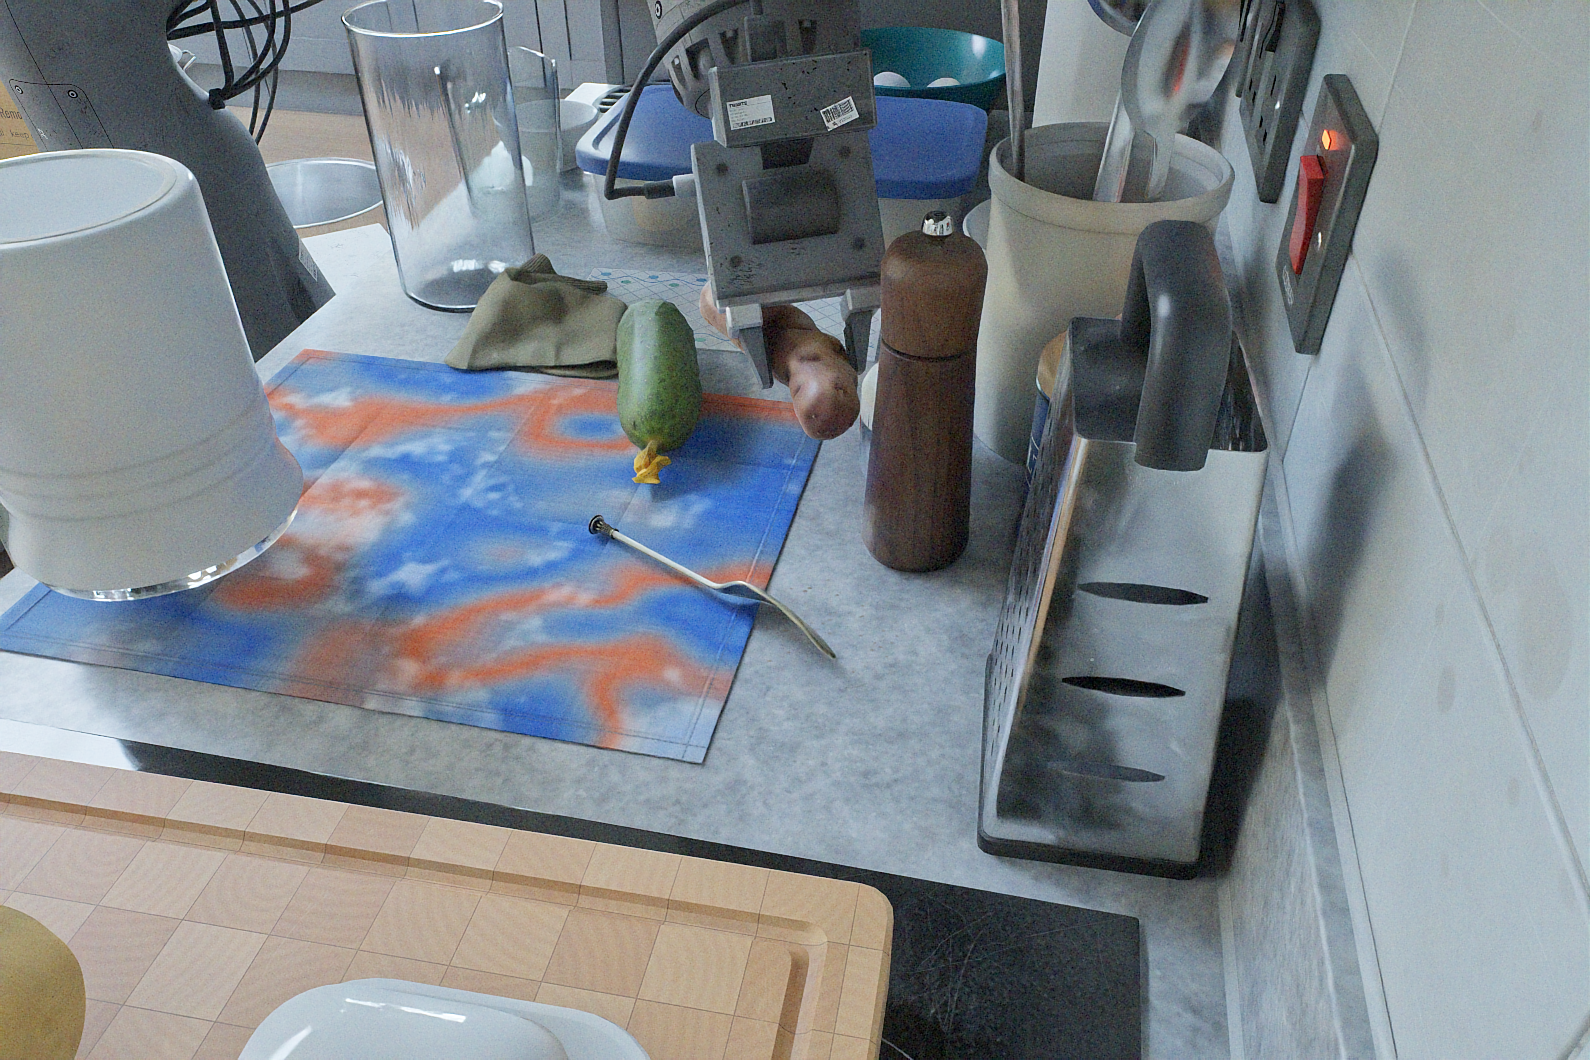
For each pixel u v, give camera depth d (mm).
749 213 580
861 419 668
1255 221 659
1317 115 496
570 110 1089
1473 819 276
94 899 393
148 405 504
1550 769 242
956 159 896
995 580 609
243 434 549
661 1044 352
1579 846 227
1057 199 591
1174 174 666
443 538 636
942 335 537
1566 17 283
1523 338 283
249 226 1085
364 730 528
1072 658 417
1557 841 236
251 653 565
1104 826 456
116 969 373
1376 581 368
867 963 373
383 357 793
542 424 726
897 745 520
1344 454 421
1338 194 443
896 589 604
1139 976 427
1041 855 469
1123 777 505
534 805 494
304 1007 298
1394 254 394
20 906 391
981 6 1162
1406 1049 298
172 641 572
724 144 505
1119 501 381
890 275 531
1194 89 560
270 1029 293
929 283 522
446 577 610
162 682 552
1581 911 224
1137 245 410
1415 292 367
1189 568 390
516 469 687
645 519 649
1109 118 840
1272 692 428
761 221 582
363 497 666
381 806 489
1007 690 454
